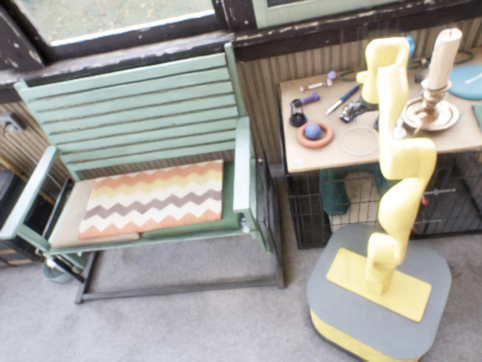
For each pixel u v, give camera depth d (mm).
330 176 1857
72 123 1624
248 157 1402
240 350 1560
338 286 1353
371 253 1084
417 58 1616
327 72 1671
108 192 1670
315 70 1662
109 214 1574
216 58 1404
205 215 1460
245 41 1478
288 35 1458
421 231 1725
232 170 1624
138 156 1723
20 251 1922
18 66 1642
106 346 1693
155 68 1442
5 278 2069
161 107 1551
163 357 1607
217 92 1493
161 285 1836
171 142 1663
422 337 1192
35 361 1721
